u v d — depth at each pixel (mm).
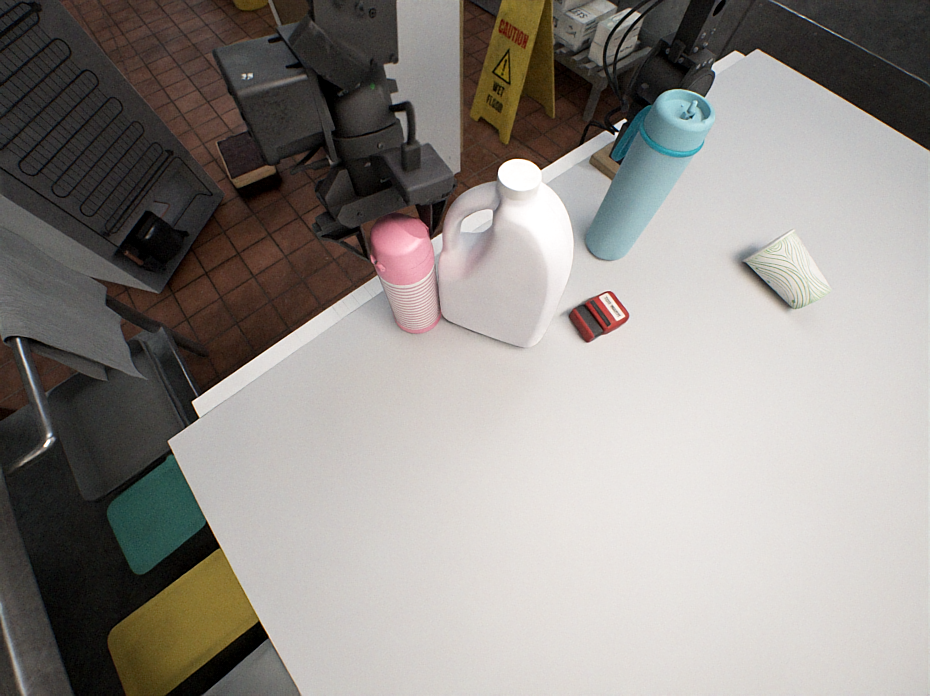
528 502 440
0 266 501
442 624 391
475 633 388
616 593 403
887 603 397
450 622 391
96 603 829
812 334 529
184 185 1541
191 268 1490
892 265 581
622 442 468
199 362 1334
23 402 1265
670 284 558
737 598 400
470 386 494
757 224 608
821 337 528
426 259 379
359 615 393
